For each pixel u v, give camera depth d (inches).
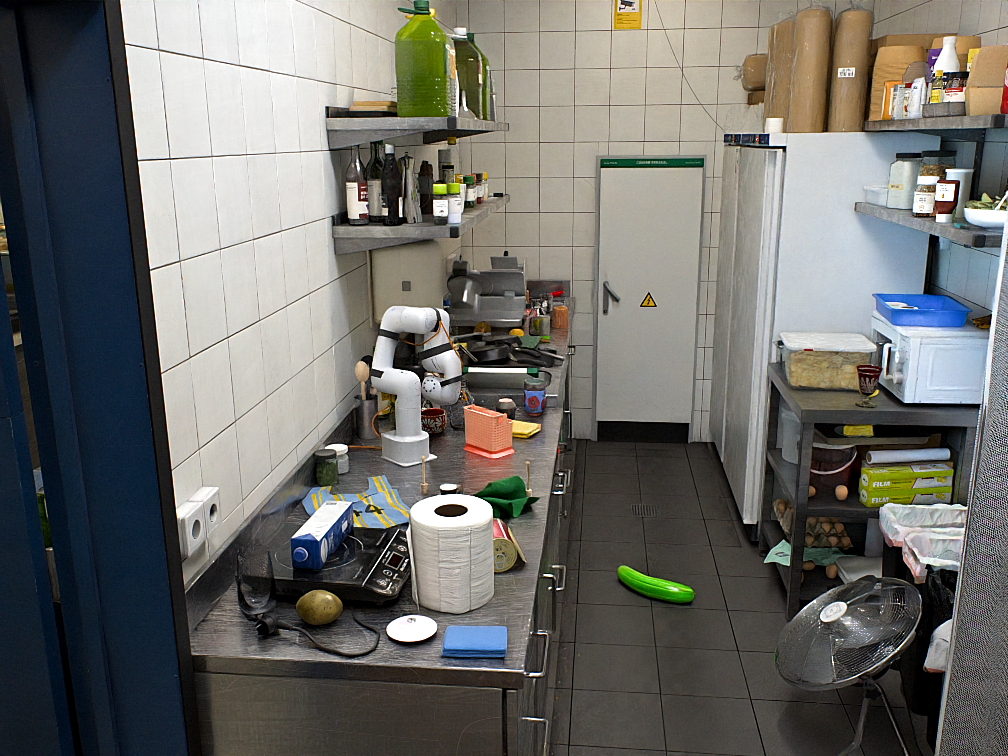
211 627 75.29
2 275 61.97
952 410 127.54
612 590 151.00
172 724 70.62
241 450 85.88
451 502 80.24
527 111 207.72
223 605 78.80
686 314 213.45
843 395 135.24
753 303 158.91
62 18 57.64
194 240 75.11
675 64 201.87
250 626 75.38
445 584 76.53
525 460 113.29
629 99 204.76
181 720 70.44
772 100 160.97
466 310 181.60
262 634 73.90
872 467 134.36
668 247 209.92
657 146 206.72
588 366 221.55
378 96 135.23
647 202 207.82
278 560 81.59
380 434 123.65
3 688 69.25
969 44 132.89
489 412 115.71
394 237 112.43
